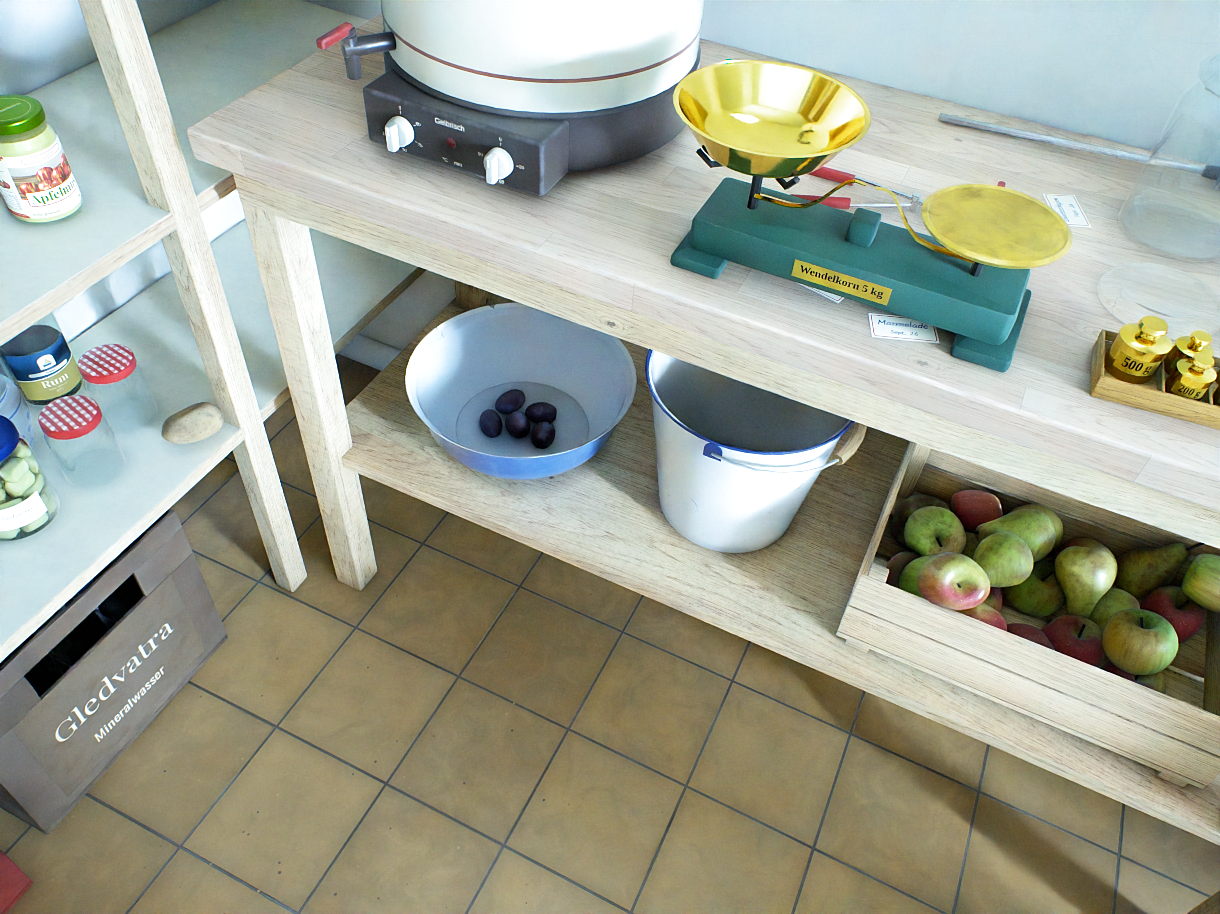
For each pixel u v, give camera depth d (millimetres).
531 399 1542
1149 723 1112
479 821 1401
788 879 1371
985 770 1502
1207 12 1027
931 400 842
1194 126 1099
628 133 998
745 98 900
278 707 1506
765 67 895
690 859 1382
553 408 1490
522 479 1379
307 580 1670
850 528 1401
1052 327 891
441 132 972
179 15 1442
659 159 1059
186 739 1463
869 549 1225
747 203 910
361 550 1606
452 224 958
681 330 956
